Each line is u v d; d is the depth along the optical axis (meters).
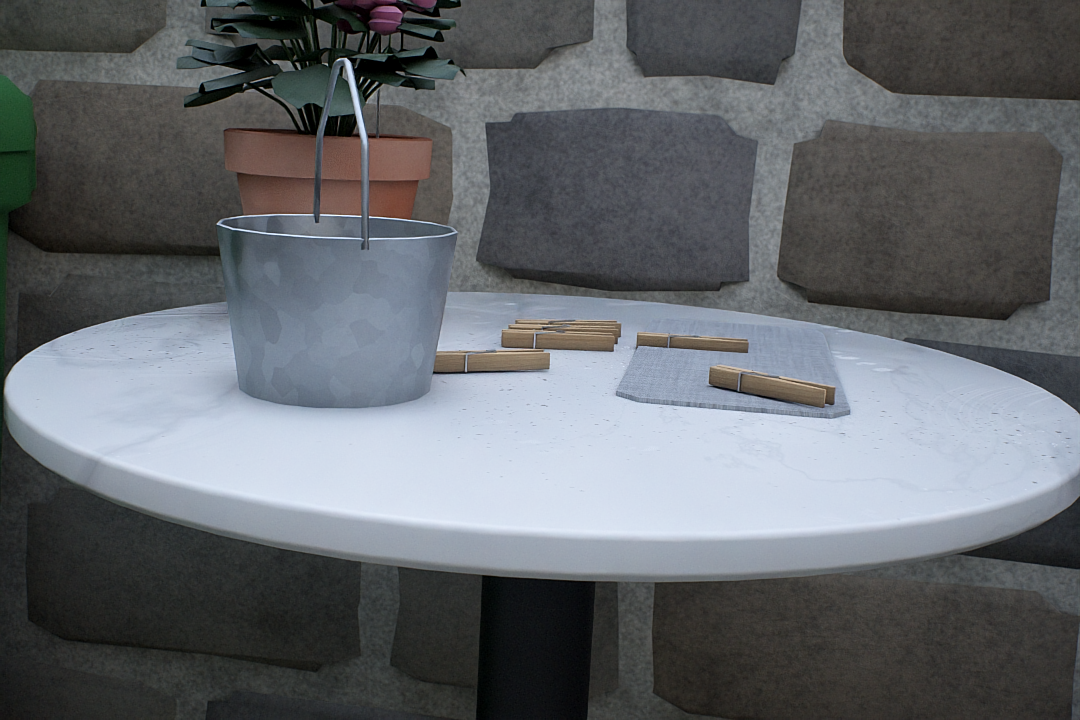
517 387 0.687
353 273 0.599
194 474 0.500
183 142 1.129
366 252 0.597
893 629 1.103
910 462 0.574
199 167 1.128
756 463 0.559
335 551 0.468
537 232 1.090
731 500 0.502
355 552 0.466
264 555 1.186
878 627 1.105
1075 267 1.033
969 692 1.101
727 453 0.573
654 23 1.043
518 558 0.457
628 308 0.989
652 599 1.142
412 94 1.097
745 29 1.035
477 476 0.517
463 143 1.097
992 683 1.096
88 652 1.247
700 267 1.075
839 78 1.037
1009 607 1.082
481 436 0.581
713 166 1.058
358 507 0.470
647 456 0.561
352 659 1.201
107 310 1.167
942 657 1.100
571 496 0.497
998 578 1.088
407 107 1.100
